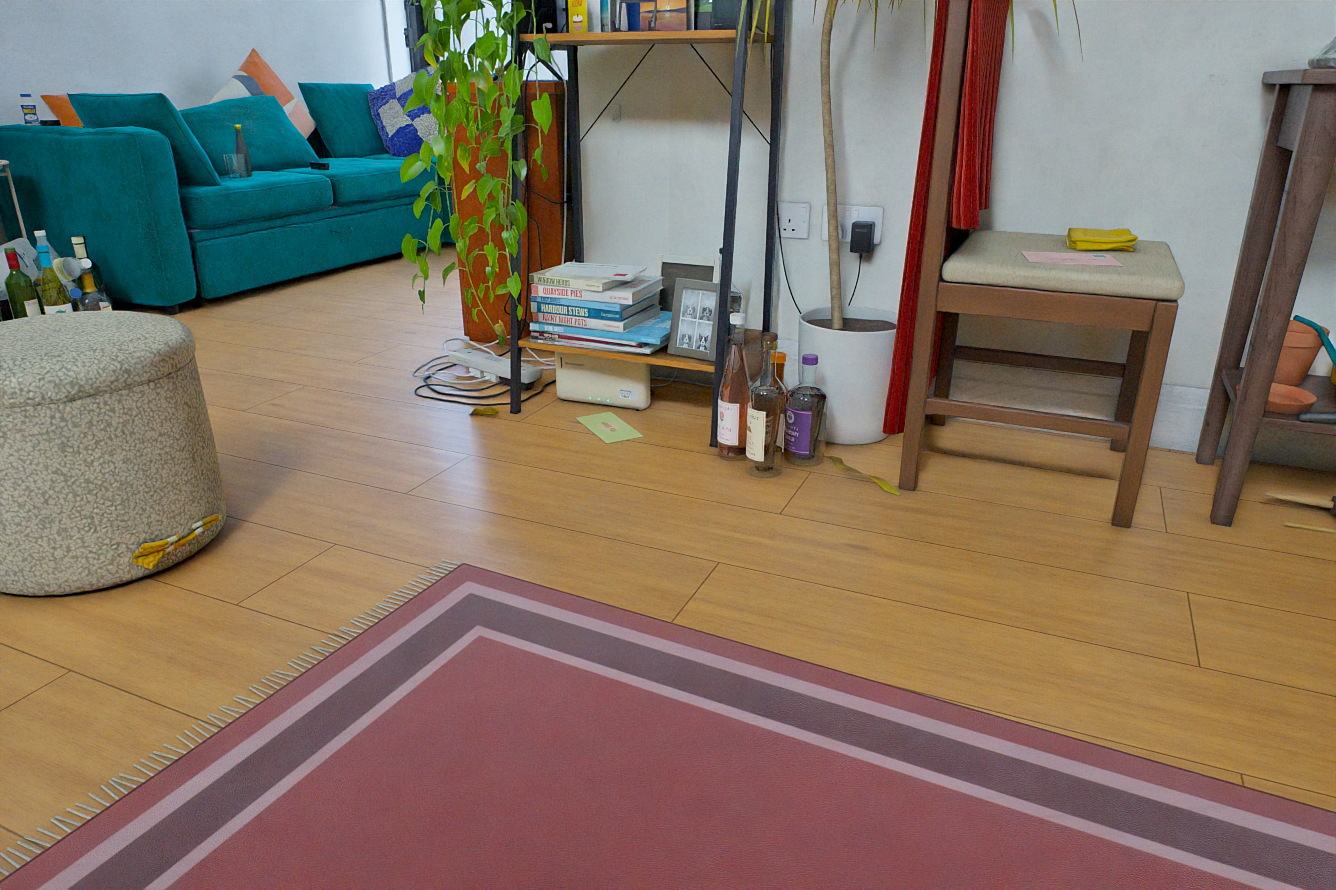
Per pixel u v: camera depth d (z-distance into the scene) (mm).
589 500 1791
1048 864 953
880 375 1995
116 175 2988
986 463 1968
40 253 2791
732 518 1719
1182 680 1255
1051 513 1741
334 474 1906
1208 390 1987
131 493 1434
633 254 2455
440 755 1106
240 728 1151
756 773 1078
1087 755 1108
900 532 1667
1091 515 1733
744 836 988
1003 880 934
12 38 3328
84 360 1357
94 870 942
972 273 1637
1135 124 1877
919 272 1693
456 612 1404
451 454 2010
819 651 1318
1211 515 1714
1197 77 1806
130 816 1012
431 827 999
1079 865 951
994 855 964
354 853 965
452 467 1942
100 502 1406
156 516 1476
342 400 2347
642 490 1835
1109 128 1898
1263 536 1654
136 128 3005
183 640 1340
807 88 2121
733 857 961
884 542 1630
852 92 2083
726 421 1945
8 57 3326
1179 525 1694
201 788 1052
